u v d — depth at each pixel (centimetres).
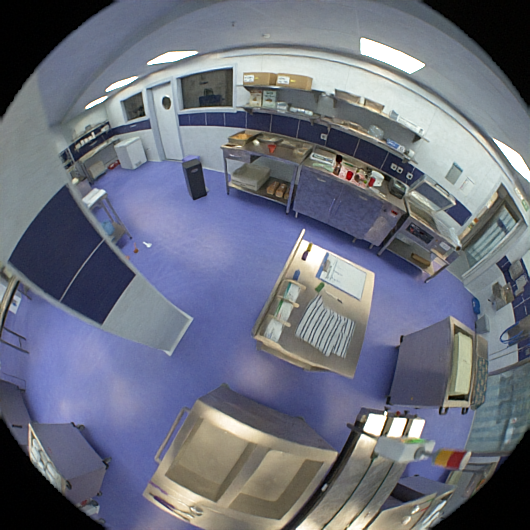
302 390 140.8
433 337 104.5
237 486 37.8
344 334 85.8
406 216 171.0
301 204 233.2
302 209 239.2
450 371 67.8
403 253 216.6
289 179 284.1
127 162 326.3
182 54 101.1
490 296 159.7
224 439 66.5
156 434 97.0
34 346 84.2
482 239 232.0
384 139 157.5
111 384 113.5
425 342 112.3
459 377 63.0
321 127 188.6
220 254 216.0
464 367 66.6
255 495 42.9
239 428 57.9
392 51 37.3
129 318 86.3
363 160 198.4
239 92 179.9
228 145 203.6
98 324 61.8
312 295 97.4
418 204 185.3
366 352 162.1
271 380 145.1
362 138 173.9
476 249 263.2
